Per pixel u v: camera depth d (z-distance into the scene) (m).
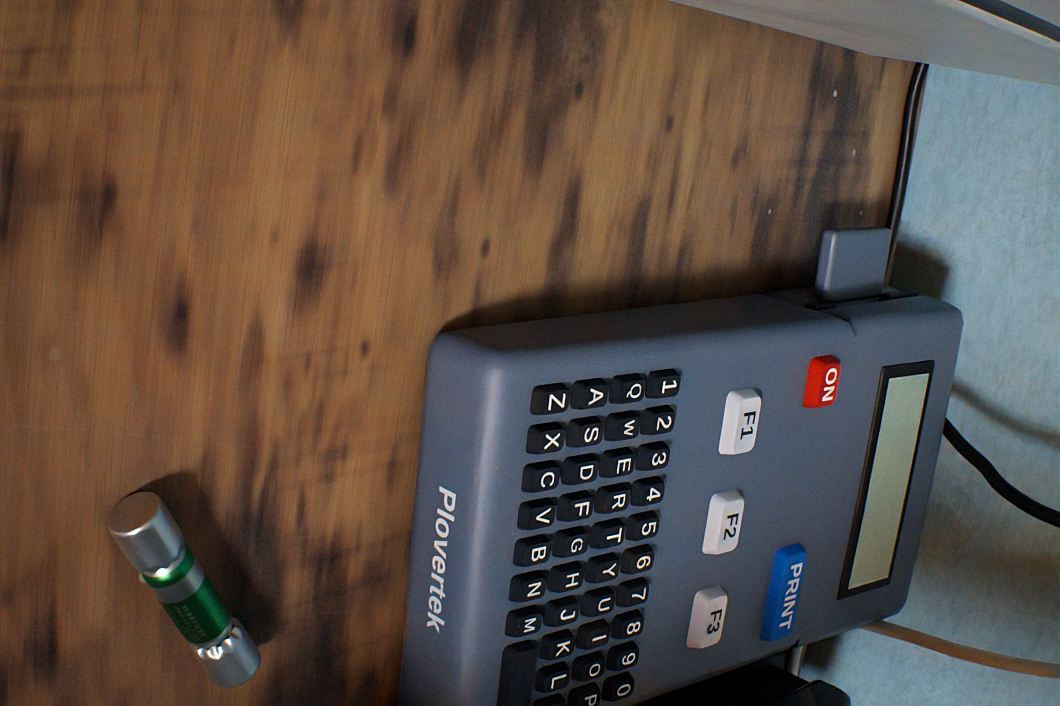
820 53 0.409
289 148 0.282
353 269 0.303
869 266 0.419
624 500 0.336
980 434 0.472
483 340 0.312
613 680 0.355
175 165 0.263
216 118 0.267
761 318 0.369
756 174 0.401
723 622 0.382
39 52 0.235
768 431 0.371
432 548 0.324
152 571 0.271
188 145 0.264
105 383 0.264
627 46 0.346
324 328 0.301
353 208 0.298
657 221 0.373
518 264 0.339
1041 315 0.453
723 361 0.350
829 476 0.397
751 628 0.392
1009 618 0.463
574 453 0.324
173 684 0.296
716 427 0.355
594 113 0.344
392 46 0.293
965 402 0.476
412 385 0.325
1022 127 0.455
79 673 0.276
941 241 0.481
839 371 0.378
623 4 0.341
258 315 0.287
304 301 0.295
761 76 0.390
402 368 0.321
